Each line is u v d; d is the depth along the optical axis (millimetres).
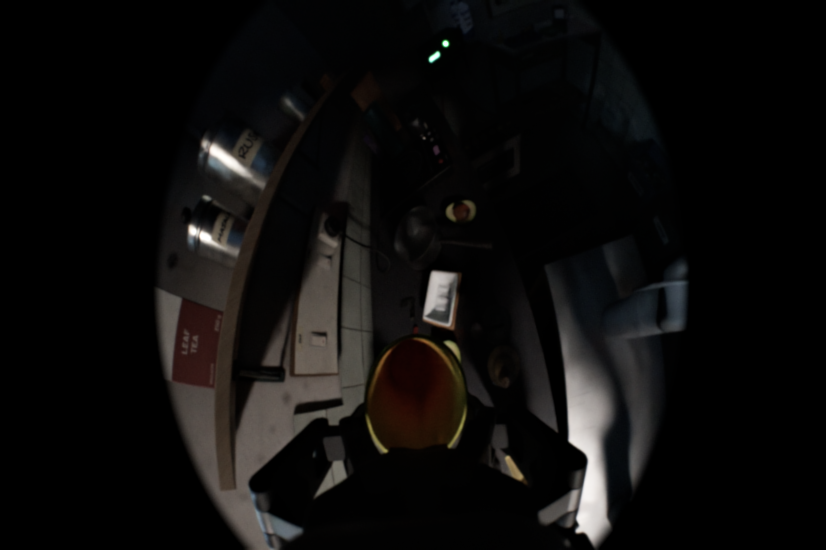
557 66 741
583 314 340
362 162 828
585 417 267
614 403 220
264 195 152
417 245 544
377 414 108
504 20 570
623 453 151
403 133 829
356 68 784
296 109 261
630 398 188
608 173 719
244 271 117
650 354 169
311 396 305
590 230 792
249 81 215
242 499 86
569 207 912
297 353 275
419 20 610
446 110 1183
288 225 359
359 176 762
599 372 274
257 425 173
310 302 340
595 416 248
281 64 339
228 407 69
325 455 64
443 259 481
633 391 186
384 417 117
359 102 664
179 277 89
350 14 490
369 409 96
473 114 1226
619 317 221
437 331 438
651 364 160
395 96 1025
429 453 57
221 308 167
